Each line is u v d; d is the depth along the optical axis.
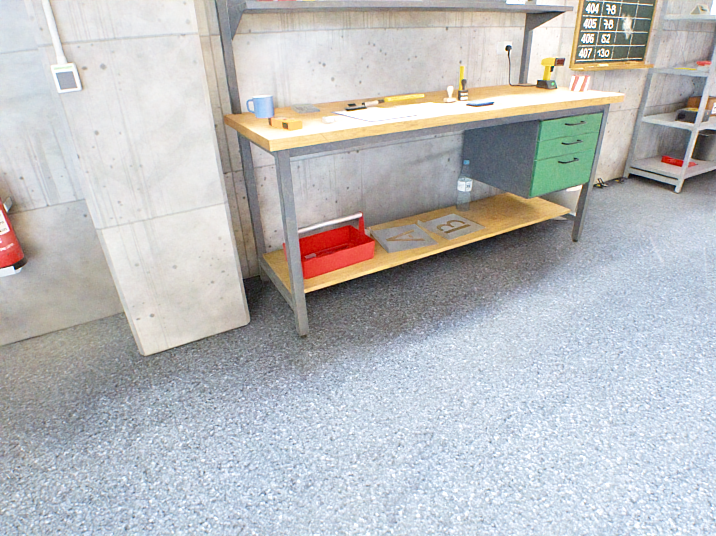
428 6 1.845
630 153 3.654
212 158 1.605
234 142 2.053
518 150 2.242
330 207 2.463
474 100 2.062
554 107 1.985
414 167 2.629
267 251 2.386
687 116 3.264
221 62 1.876
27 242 1.794
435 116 1.687
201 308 1.843
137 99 1.403
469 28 2.402
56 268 1.894
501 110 1.836
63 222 1.834
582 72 2.989
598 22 2.847
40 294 1.904
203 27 1.783
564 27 2.735
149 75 1.390
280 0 1.560
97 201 1.473
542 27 2.648
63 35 1.231
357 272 2.034
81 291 1.989
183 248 1.695
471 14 2.370
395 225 2.510
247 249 2.323
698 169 3.469
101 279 2.013
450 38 2.372
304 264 1.940
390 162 2.530
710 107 3.452
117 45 1.311
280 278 2.028
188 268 1.740
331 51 2.089
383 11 2.126
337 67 2.138
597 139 2.332
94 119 1.366
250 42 1.898
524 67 2.637
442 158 2.704
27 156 1.667
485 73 2.587
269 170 2.196
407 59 2.302
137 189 1.522
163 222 1.615
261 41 1.918
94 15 1.248
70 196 1.806
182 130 1.513
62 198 1.793
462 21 2.362
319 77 2.116
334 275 2.017
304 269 1.955
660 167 3.536
